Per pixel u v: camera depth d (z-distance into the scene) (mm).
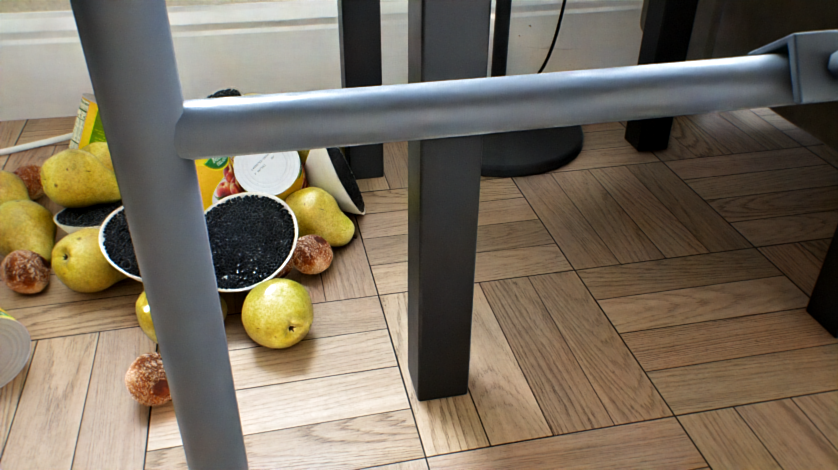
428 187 567
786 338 770
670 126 1108
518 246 906
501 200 999
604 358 741
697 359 742
